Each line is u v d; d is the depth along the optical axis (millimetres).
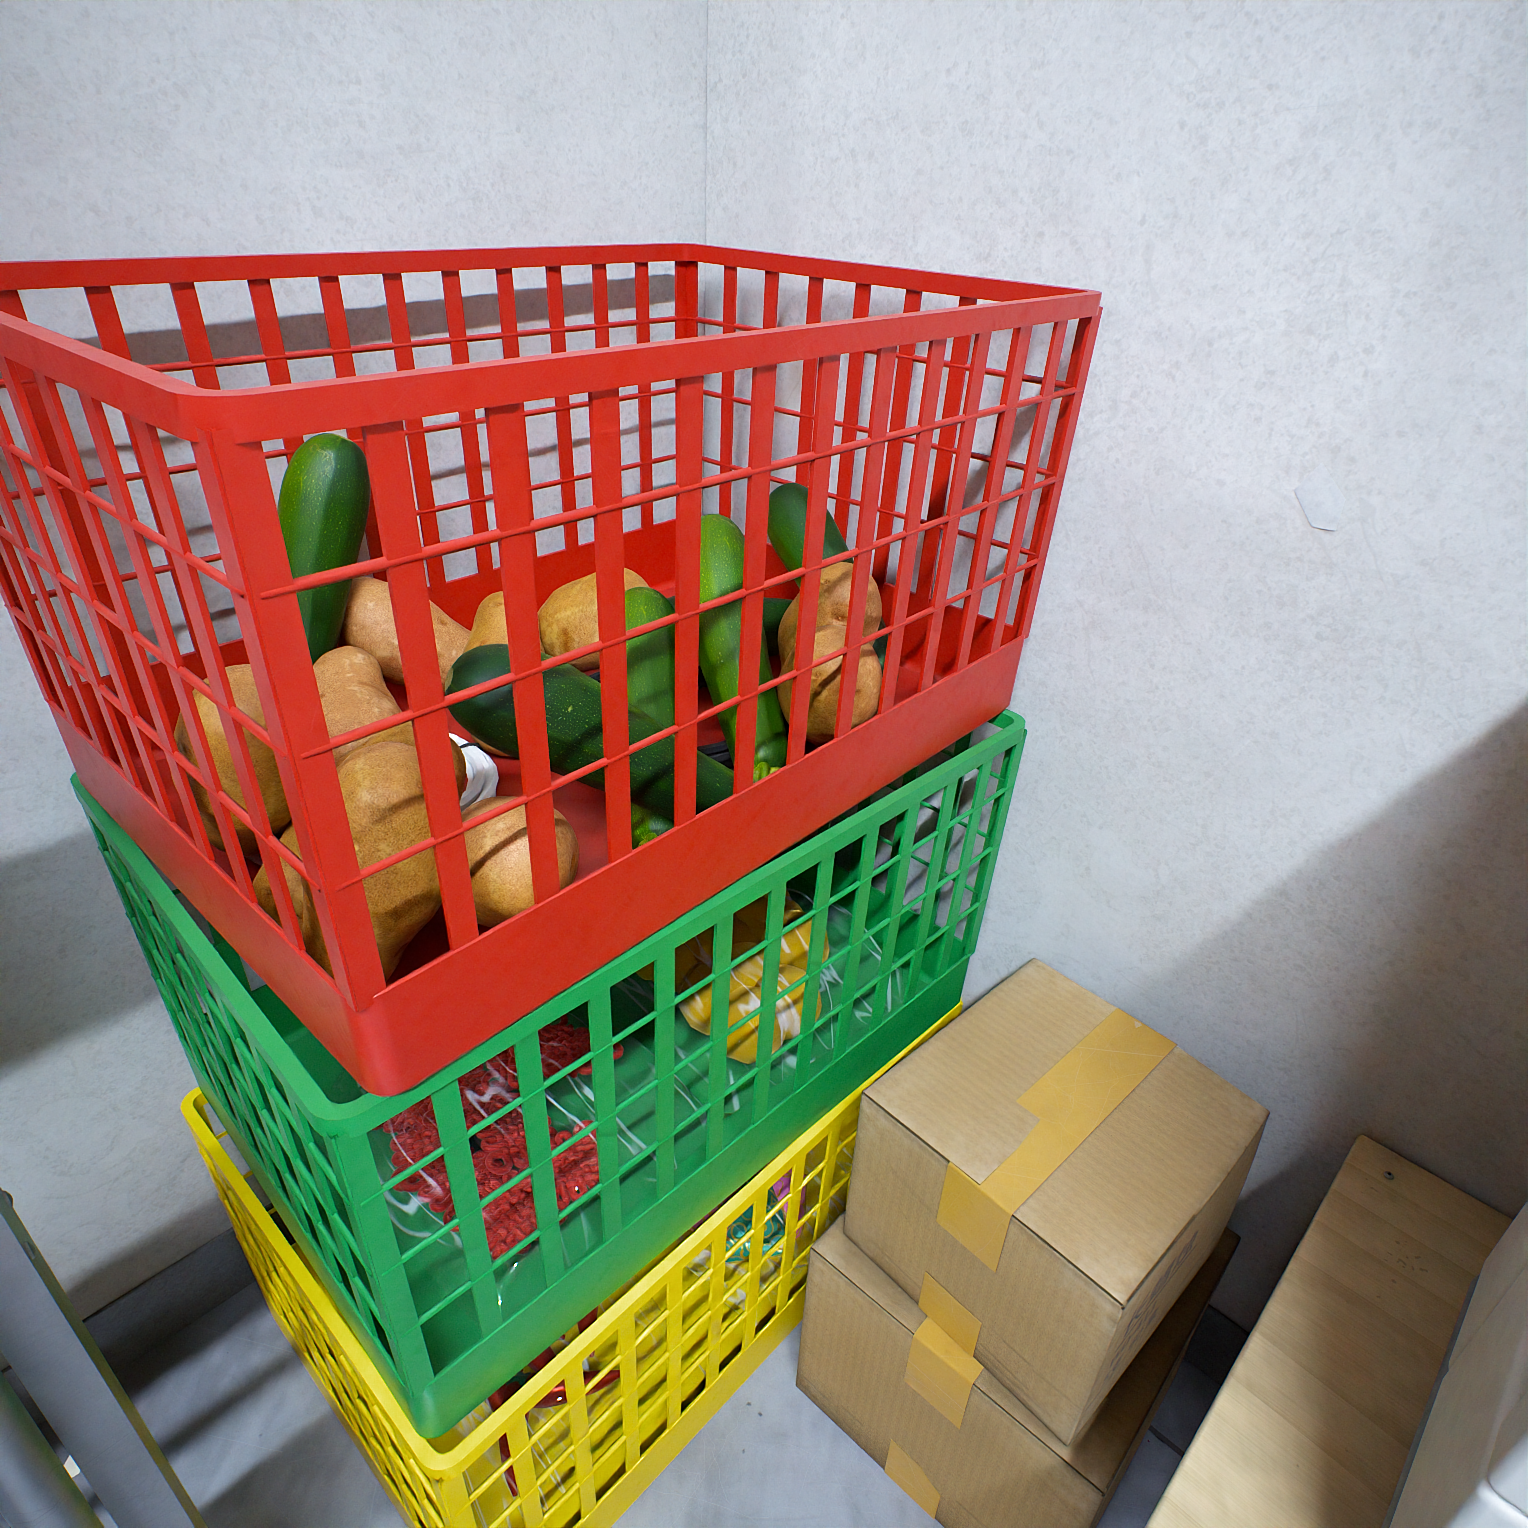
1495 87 461
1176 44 544
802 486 753
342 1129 403
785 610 723
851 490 810
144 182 544
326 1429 808
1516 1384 382
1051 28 585
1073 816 769
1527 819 556
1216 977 731
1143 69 559
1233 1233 772
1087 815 760
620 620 395
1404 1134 672
